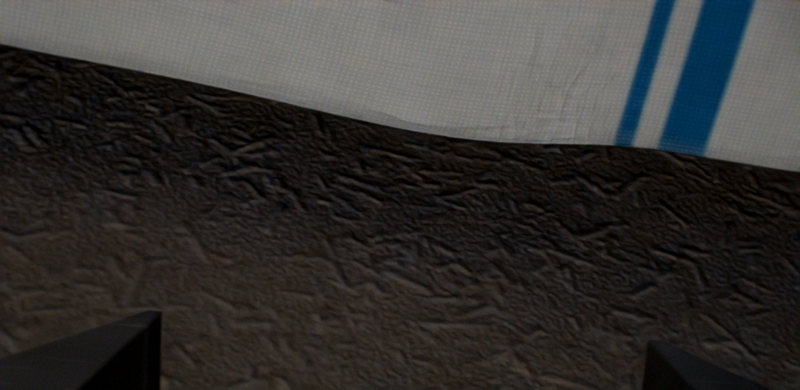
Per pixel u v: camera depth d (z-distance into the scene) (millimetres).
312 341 576
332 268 605
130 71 660
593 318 618
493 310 609
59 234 586
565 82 592
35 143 617
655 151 702
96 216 597
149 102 649
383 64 589
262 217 616
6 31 583
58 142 620
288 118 662
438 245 628
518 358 594
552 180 672
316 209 626
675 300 636
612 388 594
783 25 578
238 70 591
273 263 600
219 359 560
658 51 585
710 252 662
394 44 584
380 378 571
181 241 597
